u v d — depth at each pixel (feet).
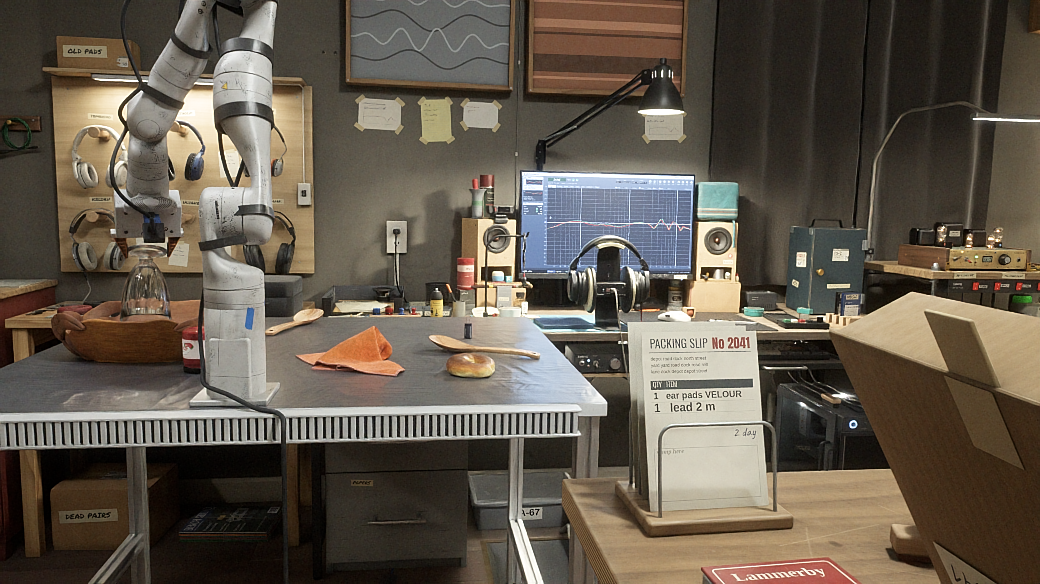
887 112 9.683
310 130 8.722
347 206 8.981
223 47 4.082
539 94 9.065
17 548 7.891
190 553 7.857
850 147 9.526
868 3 9.777
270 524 8.328
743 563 1.856
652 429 2.091
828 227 9.137
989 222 10.151
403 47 8.658
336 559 7.422
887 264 8.924
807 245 8.836
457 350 5.335
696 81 9.379
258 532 8.145
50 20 8.313
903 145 9.720
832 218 9.654
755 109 9.238
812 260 8.710
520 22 8.989
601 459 9.794
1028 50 9.936
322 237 8.984
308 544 8.112
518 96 9.083
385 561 7.601
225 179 8.658
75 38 7.994
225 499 9.156
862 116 9.913
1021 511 0.895
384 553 7.481
